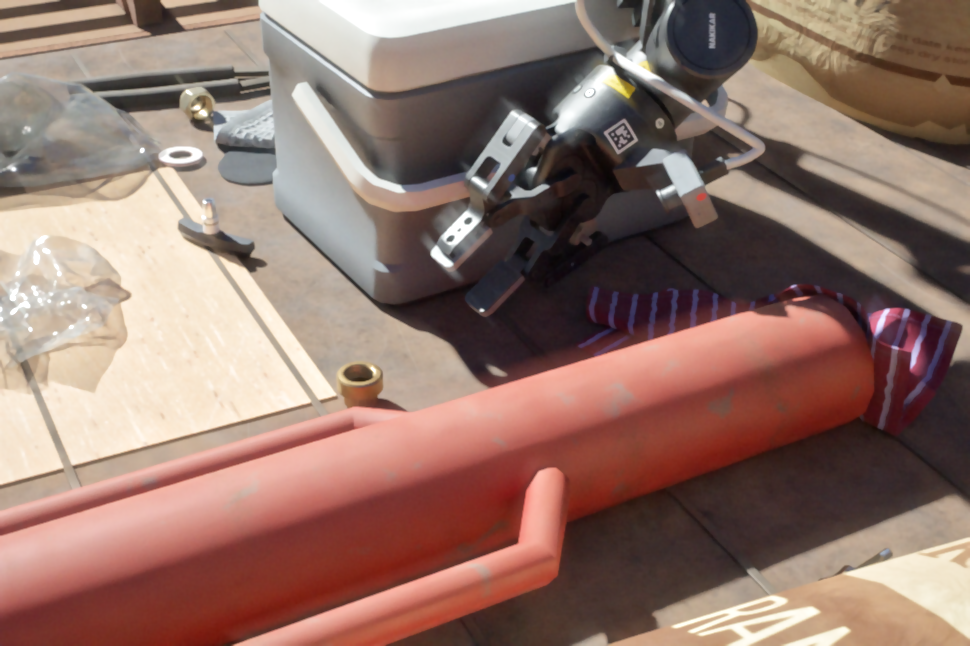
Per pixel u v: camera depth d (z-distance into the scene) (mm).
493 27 953
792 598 599
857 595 590
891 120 1292
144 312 1018
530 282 1065
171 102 1334
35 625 661
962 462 887
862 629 561
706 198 884
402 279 1013
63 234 1113
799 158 1254
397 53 921
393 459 748
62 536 689
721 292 1053
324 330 1005
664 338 859
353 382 909
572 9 982
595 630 758
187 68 1370
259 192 1183
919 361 969
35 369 955
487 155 901
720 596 782
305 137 1060
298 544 715
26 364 959
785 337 855
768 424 842
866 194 1197
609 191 967
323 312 1025
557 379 810
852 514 842
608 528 828
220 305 1027
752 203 1180
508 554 686
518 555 685
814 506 848
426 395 939
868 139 1290
